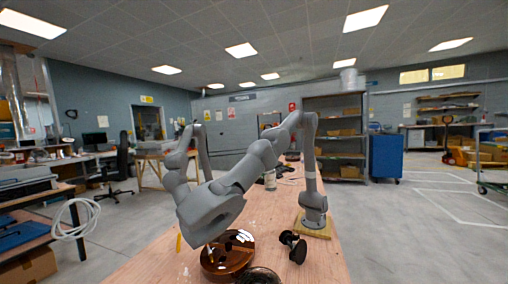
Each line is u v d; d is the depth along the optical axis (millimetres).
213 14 2493
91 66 4103
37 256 1475
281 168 1522
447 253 1482
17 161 2878
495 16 3042
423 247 1566
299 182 1249
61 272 1549
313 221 691
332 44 3754
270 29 2990
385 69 5913
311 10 2547
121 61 3930
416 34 3540
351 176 3166
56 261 1690
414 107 5751
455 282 1227
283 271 513
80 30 2667
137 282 508
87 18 2398
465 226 1812
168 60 4047
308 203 691
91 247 1865
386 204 2364
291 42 3534
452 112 5410
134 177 4611
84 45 3120
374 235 1765
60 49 3209
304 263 537
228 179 366
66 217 2591
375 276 1313
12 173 1330
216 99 4494
